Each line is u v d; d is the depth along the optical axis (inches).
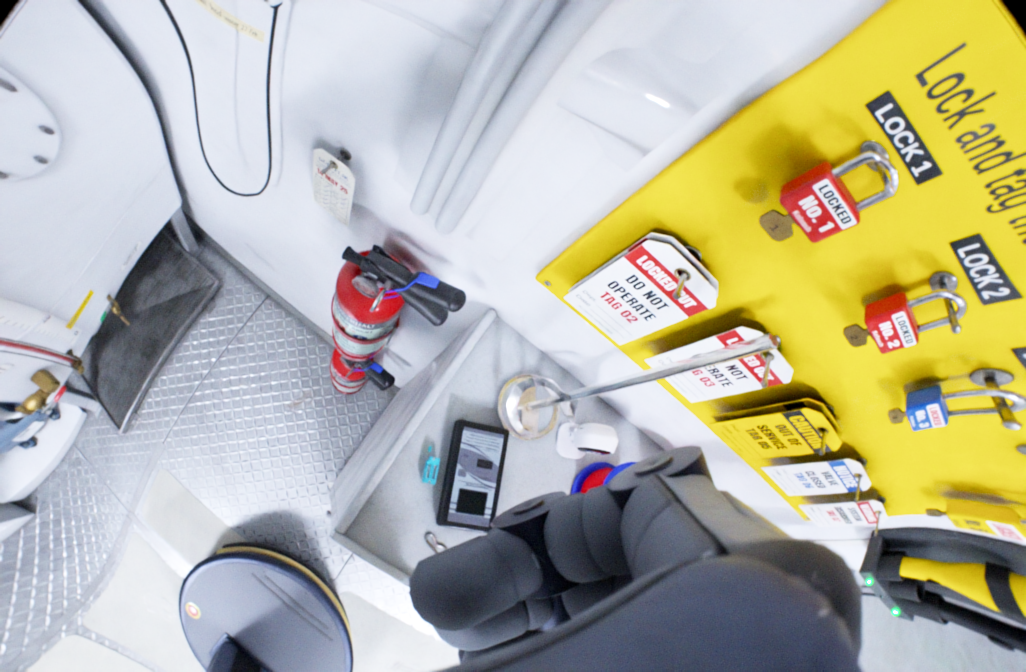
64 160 19.36
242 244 43.07
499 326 25.43
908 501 15.13
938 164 5.92
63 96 17.69
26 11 15.71
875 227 8.44
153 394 46.00
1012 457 9.83
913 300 8.03
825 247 10.26
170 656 37.96
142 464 43.60
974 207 6.08
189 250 48.75
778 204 10.29
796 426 15.67
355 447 54.72
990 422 9.33
